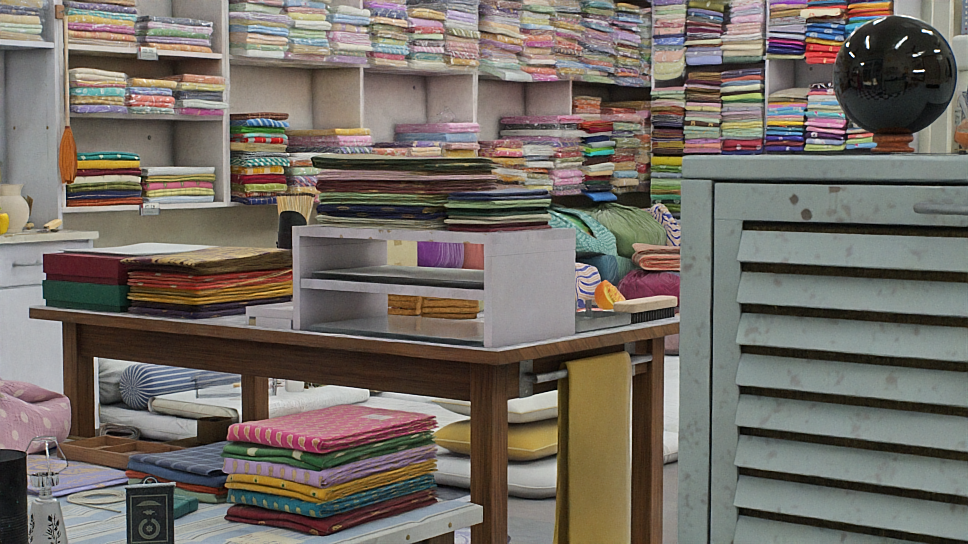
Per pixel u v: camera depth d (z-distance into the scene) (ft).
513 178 25.828
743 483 4.429
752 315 4.387
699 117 28.166
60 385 18.610
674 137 28.483
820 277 4.260
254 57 21.685
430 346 9.569
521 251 9.521
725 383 4.441
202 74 21.459
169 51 20.494
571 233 9.929
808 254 4.256
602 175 28.137
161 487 7.944
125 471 10.120
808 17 26.504
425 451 9.082
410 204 9.761
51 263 11.753
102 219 21.011
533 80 27.658
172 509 7.963
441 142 24.697
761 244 4.345
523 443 16.442
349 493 8.584
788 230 4.334
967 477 4.040
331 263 10.453
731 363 4.426
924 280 4.112
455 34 24.746
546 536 14.698
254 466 8.616
